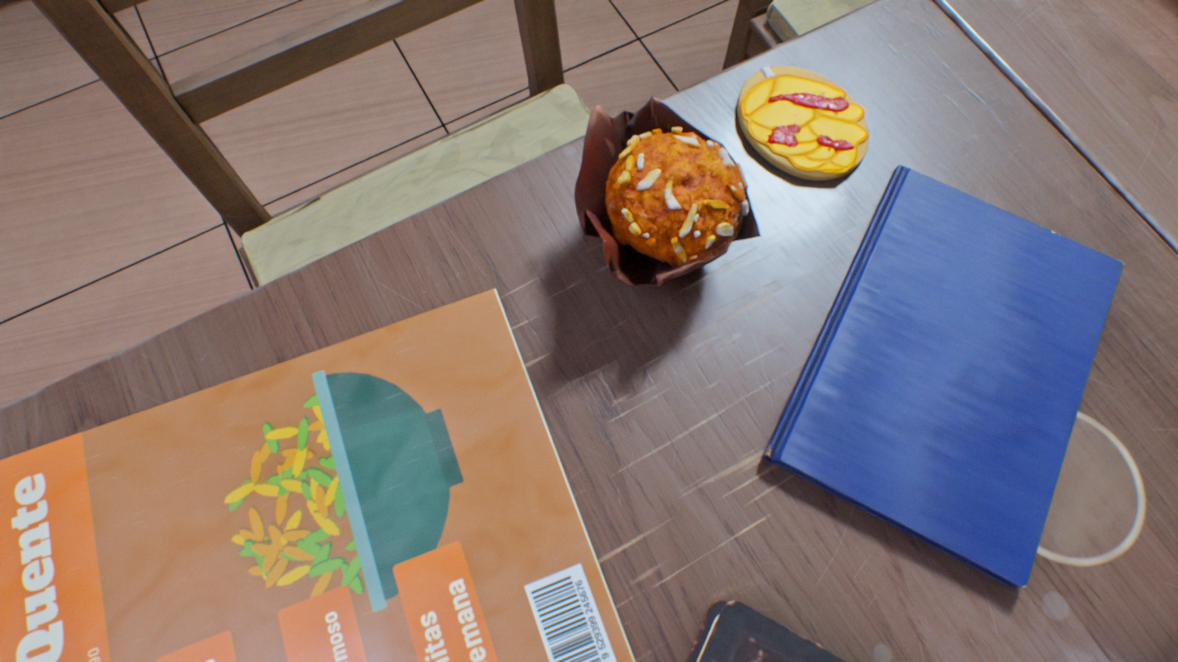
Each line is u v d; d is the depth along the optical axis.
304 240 0.729
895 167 0.418
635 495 0.347
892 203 0.396
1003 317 0.370
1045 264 0.382
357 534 0.336
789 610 0.327
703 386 0.368
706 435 0.358
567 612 0.323
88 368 0.370
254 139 1.332
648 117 0.366
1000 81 0.443
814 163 0.408
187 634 0.319
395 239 0.399
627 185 0.339
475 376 0.365
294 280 0.389
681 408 0.363
